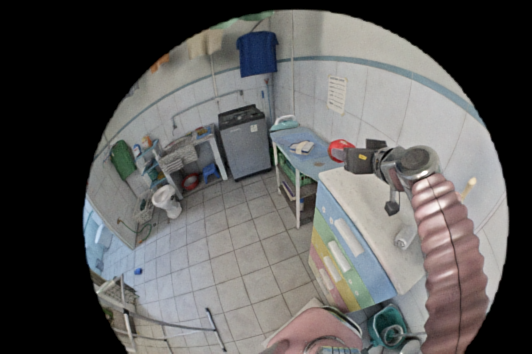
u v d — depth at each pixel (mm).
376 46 346
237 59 1225
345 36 425
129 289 498
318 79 956
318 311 602
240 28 722
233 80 1500
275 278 1507
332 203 684
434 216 112
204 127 1872
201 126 1815
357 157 260
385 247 499
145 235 1760
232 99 1754
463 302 53
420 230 124
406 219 562
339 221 637
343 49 540
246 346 1113
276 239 1744
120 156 1115
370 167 272
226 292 1411
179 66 846
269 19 691
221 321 1237
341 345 440
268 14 248
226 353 1045
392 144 712
